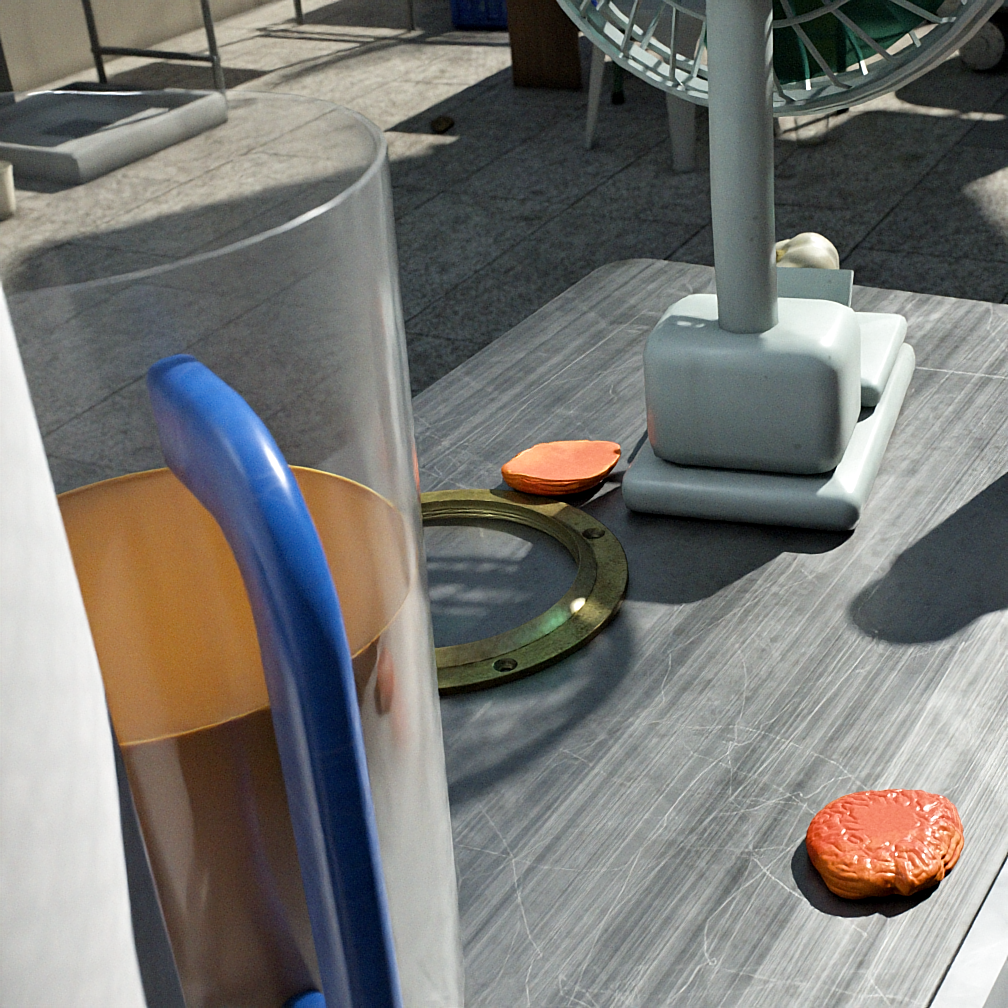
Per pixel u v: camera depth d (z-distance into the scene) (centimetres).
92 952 21.0
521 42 398.0
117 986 21.7
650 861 43.1
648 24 331.7
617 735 47.9
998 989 34.8
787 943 40.1
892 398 62.3
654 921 41.2
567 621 52.9
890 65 55.7
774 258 55.0
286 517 22.8
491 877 43.1
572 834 44.3
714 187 53.8
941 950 39.5
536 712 49.3
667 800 45.2
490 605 54.7
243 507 22.8
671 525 58.3
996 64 376.3
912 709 47.8
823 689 49.0
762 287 55.1
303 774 24.4
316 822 24.6
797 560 55.5
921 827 42.0
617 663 51.1
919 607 52.4
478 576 56.4
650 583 55.0
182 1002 25.2
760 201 53.5
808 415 55.4
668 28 327.9
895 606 52.6
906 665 49.7
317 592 22.8
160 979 23.5
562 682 50.5
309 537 22.8
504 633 51.8
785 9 53.6
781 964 39.5
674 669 50.6
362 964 25.9
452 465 63.8
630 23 55.8
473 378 70.7
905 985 38.6
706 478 57.7
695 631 52.3
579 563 55.1
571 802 45.5
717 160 53.2
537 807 45.4
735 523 58.0
